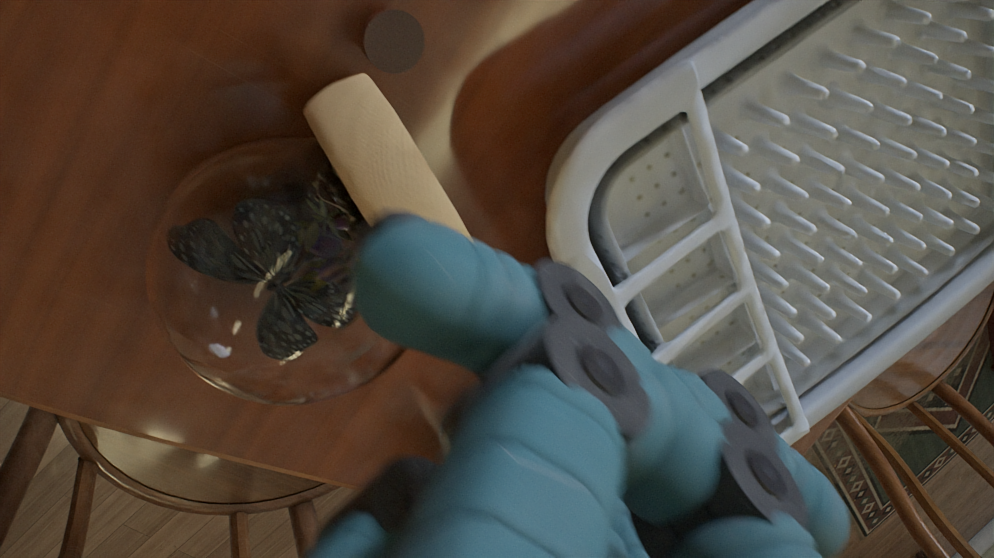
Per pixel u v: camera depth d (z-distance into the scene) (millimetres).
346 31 325
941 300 506
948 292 508
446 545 55
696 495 90
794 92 377
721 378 109
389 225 85
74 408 362
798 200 393
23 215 309
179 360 373
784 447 108
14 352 336
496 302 84
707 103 344
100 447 693
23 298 326
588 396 77
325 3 316
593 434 72
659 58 396
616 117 316
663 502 91
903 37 406
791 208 435
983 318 1256
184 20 298
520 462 64
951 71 406
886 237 442
